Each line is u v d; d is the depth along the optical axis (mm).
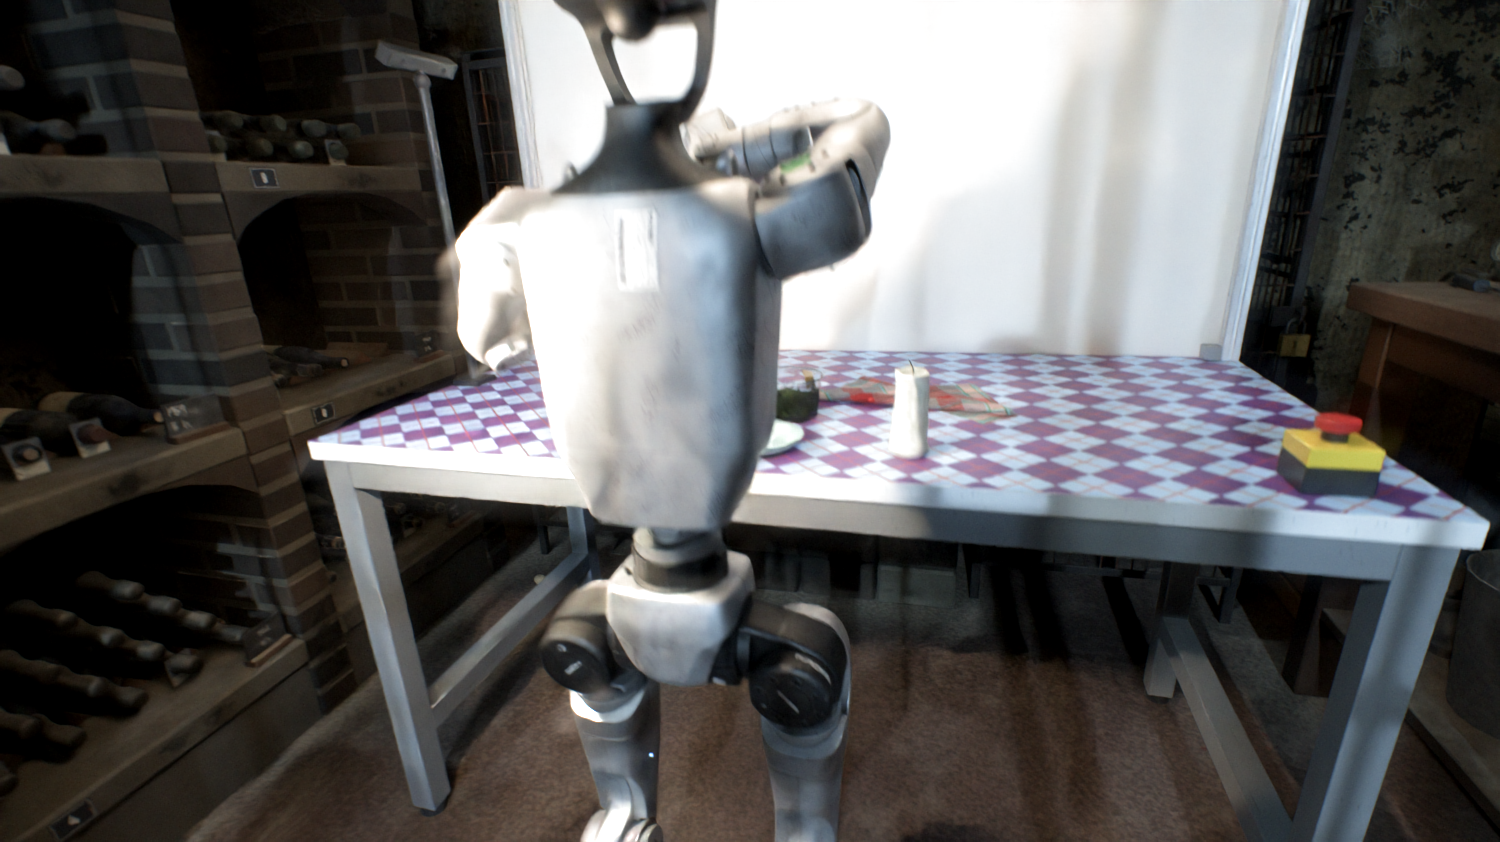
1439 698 1234
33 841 1109
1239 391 1147
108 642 1269
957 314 1473
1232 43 1200
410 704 1277
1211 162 1263
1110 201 1328
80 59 1216
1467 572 1174
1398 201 1768
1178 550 797
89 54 1207
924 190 1412
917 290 1480
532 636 1924
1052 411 1090
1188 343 1370
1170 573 1470
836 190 529
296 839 1332
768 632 680
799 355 1541
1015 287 1424
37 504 1093
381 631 1225
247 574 1554
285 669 1531
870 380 1295
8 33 1241
